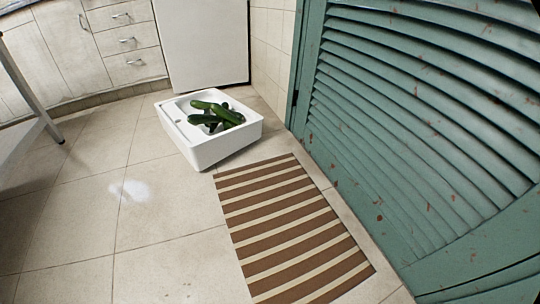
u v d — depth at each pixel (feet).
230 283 1.638
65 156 2.799
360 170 1.998
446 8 0.823
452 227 1.076
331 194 2.444
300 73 2.611
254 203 2.312
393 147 1.512
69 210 2.027
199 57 3.893
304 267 1.755
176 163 2.785
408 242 1.501
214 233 2.017
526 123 0.601
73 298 1.297
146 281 1.566
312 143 2.812
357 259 1.795
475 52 0.743
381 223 1.793
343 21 1.665
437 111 1.108
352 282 1.624
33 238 1.641
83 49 3.125
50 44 2.702
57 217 1.921
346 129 2.084
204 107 3.480
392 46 1.239
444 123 1.060
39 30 2.424
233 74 4.487
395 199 1.585
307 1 1.958
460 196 1.040
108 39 3.259
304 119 2.858
